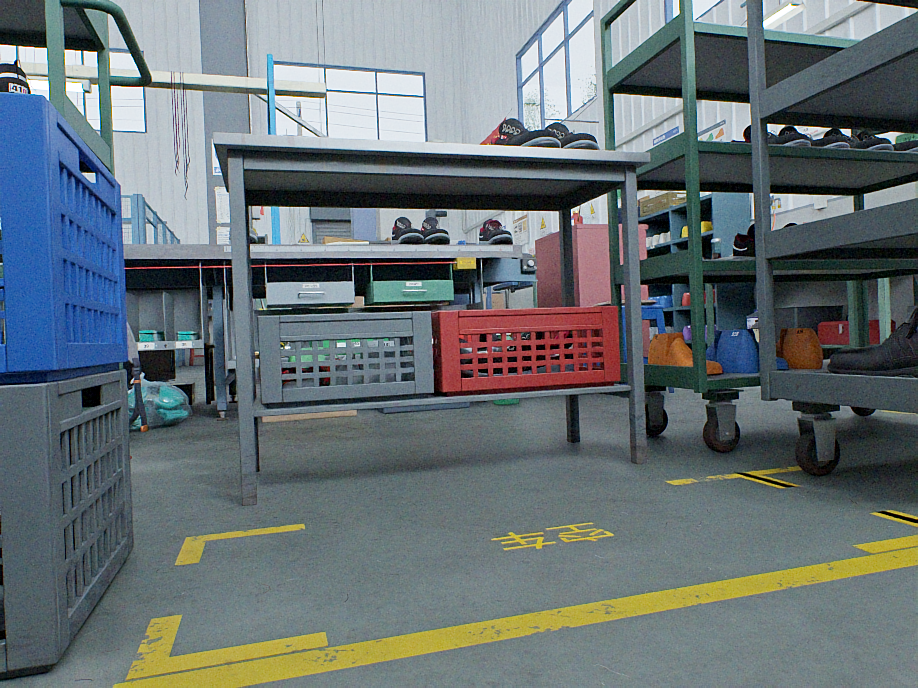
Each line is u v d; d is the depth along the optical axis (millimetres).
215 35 5460
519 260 3339
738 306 5410
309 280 3042
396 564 954
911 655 638
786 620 724
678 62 1872
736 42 1755
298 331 1402
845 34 4563
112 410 943
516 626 735
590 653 667
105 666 681
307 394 1404
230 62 5492
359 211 8193
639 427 1593
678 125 6419
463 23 12921
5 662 652
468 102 12764
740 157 1798
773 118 1412
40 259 671
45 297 672
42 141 672
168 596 866
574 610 771
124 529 1004
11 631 653
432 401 1462
